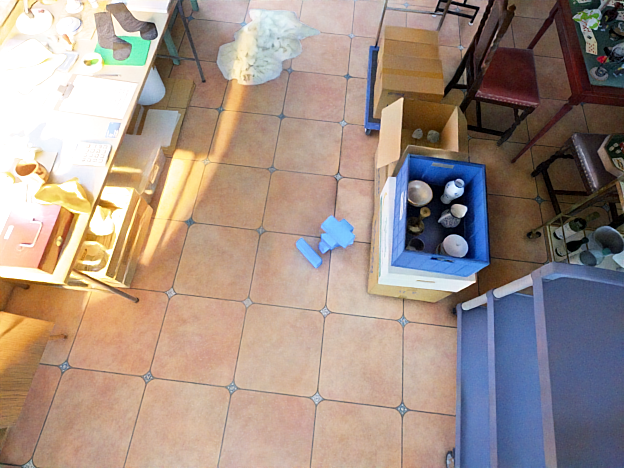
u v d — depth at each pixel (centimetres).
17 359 157.9
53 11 189.2
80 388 186.0
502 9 180.2
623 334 122.3
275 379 190.5
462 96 272.3
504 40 297.7
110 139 158.5
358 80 275.5
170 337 197.3
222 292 207.9
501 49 227.5
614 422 111.5
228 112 259.6
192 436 179.0
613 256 199.4
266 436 180.0
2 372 150.7
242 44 280.5
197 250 217.5
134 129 242.8
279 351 196.1
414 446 180.3
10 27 184.8
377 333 201.5
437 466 177.2
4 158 152.5
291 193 234.9
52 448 175.3
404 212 152.4
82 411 181.9
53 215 134.0
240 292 208.2
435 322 204.8
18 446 175.2
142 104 255.5
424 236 170.5
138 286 207.8
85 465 172.9
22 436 176.9
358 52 287.2
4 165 151.2
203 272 212.3
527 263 220.7
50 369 189.1
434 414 186.2
